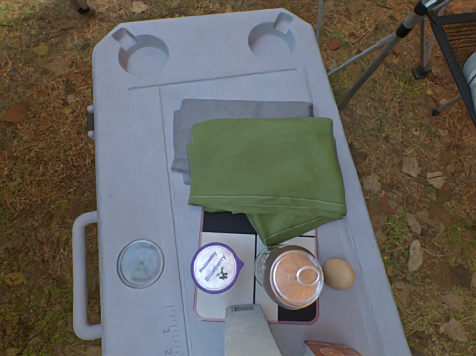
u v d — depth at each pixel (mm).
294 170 372
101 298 362
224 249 319
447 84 1039
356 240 389
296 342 348
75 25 1009
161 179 396
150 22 471
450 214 898
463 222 893
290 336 350
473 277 844
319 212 377
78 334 365
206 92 440
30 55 965
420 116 992
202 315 346
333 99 451
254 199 360
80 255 393
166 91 436
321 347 325
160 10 1054
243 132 380
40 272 775
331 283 336
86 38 998
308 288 257
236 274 312
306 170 373
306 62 467
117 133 411
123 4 1050
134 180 393
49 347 727
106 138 408
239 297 355
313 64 467
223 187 373
